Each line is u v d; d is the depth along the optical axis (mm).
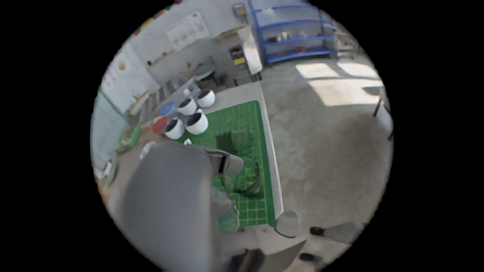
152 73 2985
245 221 312
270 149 428
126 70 2141
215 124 597
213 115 648
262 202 331
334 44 2077
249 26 1674
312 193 1010
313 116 1504
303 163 1207
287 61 2661
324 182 1024
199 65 2797
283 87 2058
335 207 857
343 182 949
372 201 712
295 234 61
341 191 912
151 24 1887
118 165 743
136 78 2487
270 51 2744
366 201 746
